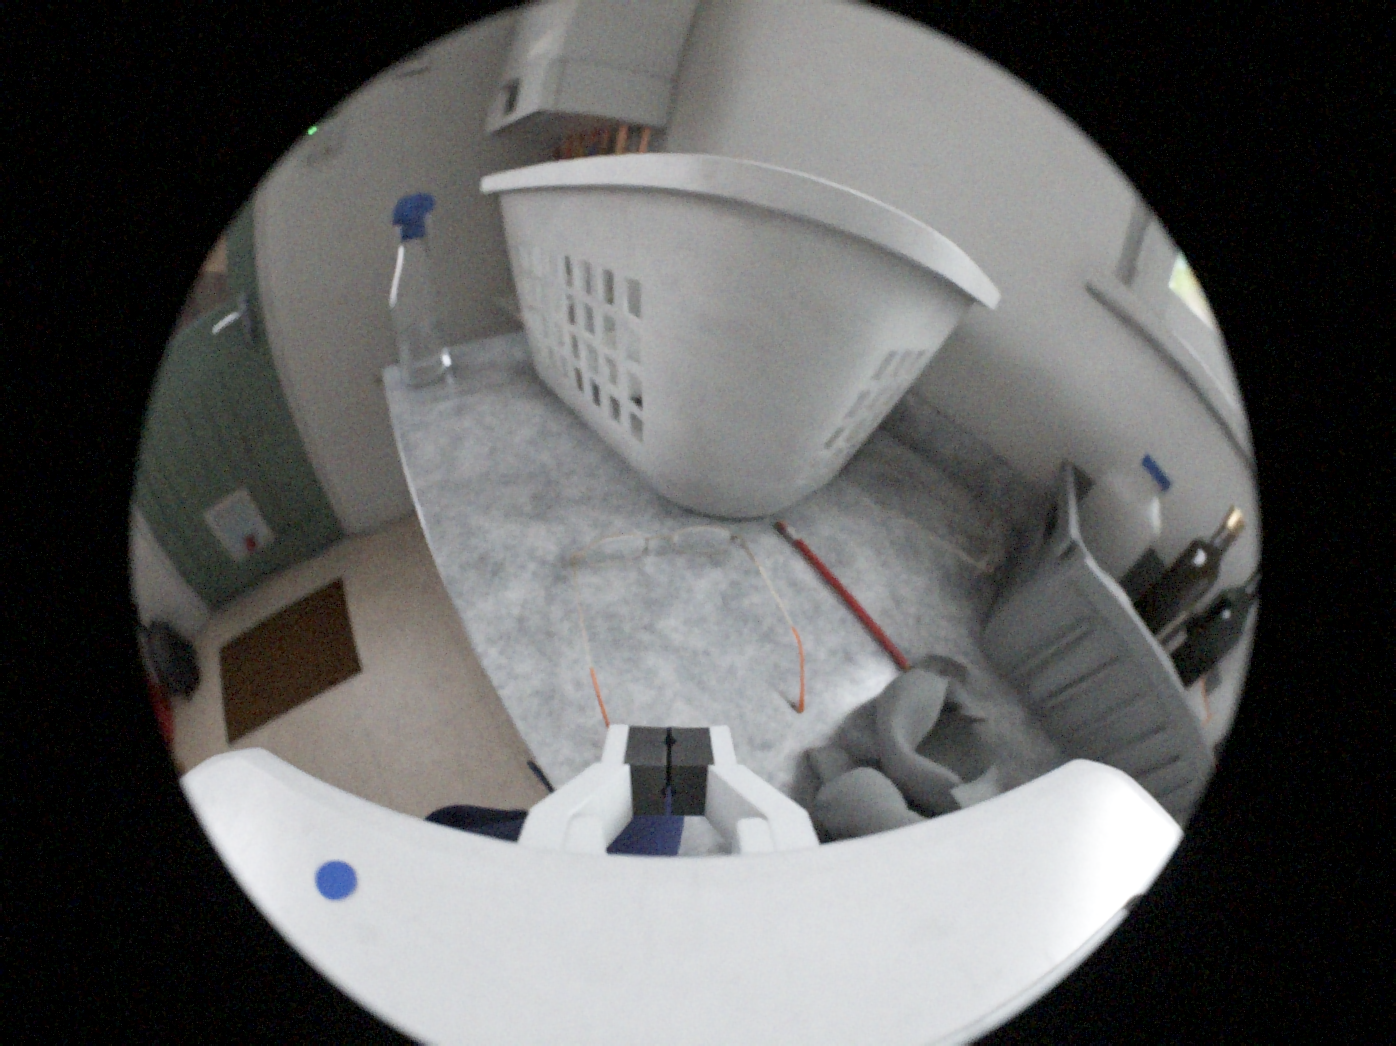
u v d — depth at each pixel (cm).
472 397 39.6
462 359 45.9
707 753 8.2
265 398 67.5
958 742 21.7
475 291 100.0
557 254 25.7
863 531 36.3
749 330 18.3
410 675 96.9
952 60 14.4
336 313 70.7
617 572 27.7
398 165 51.9
